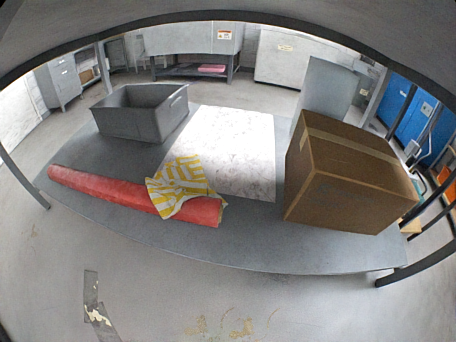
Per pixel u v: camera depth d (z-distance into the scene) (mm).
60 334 235
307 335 420
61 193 531
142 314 450
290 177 581
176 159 696
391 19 121
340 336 387
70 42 514
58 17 123
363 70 2024
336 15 288
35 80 1103
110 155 718
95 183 490
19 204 605
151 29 1472
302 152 488
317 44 1565
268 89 2054
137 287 524
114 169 658
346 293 526
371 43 445
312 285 573
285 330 446
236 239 502
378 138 527
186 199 477
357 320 422
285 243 497
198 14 642
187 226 519
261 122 981
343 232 521
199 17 656
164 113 720
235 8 566
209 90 1872
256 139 856
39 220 593
